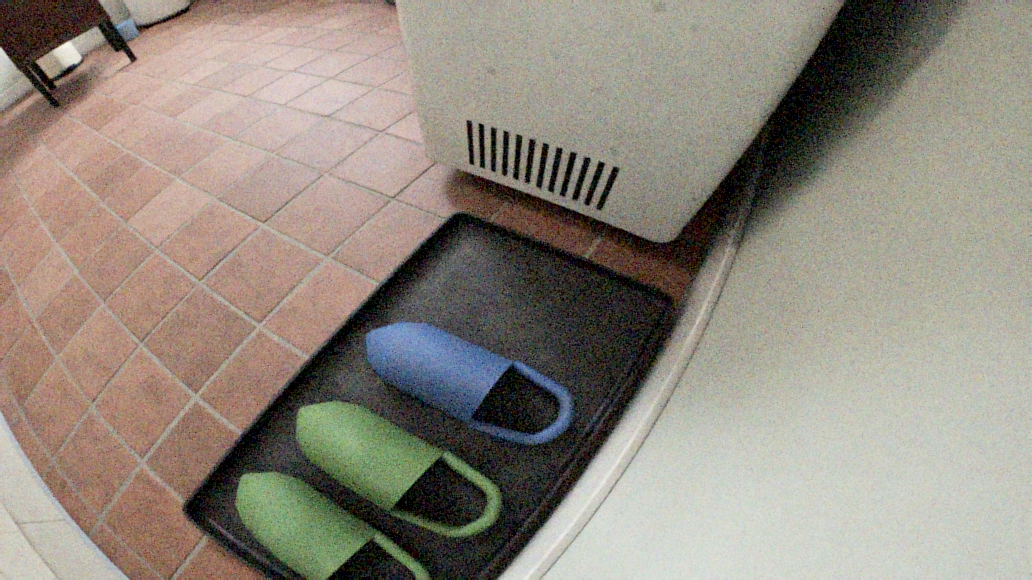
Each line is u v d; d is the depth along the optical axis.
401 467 0.336
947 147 0.130
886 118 0.207
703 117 0.323
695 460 0.231
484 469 0.414
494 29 0.337
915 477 0.075
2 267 0.567
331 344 0.482
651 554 0.180
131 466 0.389
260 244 0.588
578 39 0.309
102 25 1.069
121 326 0.506
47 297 0.530
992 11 0.081
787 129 0.501
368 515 0.380
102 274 0.557
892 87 0.205
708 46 0.255
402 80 0.839
